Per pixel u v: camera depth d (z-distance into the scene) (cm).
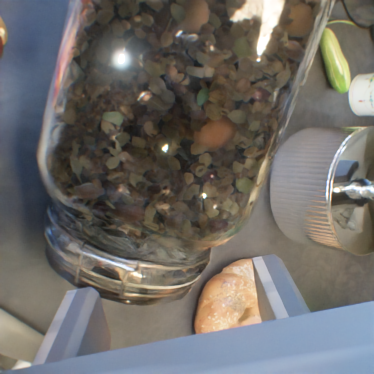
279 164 47.0
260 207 47.8
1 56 31.0
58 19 33.0
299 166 45.4
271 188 47.3
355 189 45.9
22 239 33.4
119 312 39.1
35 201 33.6
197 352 9.6
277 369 8.9
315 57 49.9
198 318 43.1
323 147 44.6
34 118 32.9
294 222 46.8
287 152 46.9
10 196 32.5
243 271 45.0
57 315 14.4
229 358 9.4
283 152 47.2
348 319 10.0
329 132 46.0
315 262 54.5
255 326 10.1
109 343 16.4
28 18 31.8
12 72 31.6
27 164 33.0
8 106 31.7
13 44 31.4
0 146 31.7
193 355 9.6
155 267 28.8
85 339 13.6
